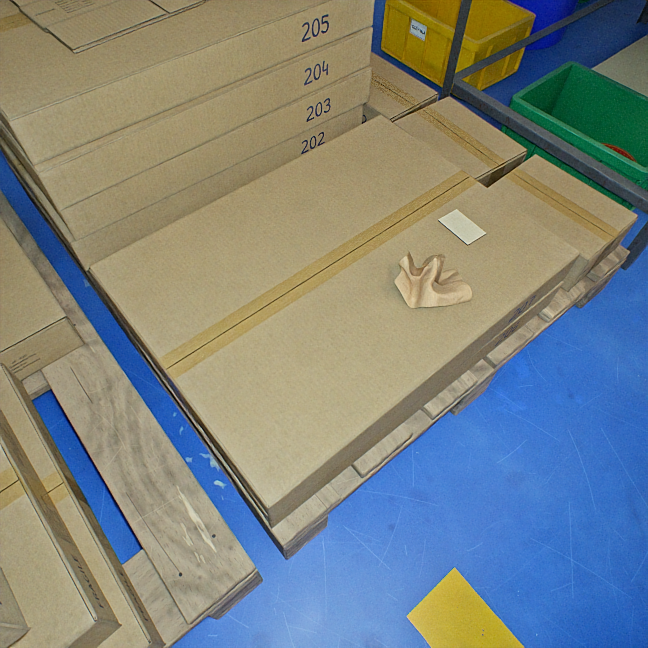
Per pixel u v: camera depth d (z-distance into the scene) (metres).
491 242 0.969
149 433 0.926
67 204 0.880
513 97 1.426
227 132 1.008
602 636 0.885
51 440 0.895
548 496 1.016
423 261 0.941
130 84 0.830
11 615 0.477
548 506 1.005
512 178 1.163
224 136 1.010
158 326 0.854
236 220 0.992
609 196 1.379
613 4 2.153
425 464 1.048
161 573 0.800
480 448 1.069
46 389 1.011
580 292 1.119
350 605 0.905
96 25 0.884
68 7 0.917
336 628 0.886
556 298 1.109
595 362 1.188
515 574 0.937
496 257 0.949
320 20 0.984
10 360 0.930
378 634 0.882
